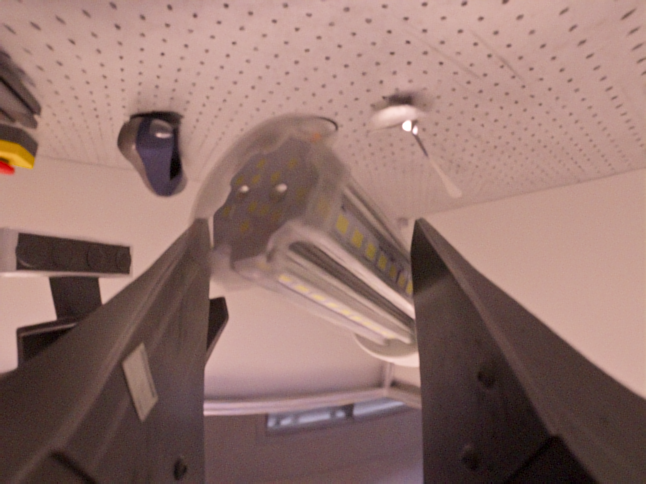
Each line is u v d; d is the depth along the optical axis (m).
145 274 0.064
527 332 0.052
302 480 2.229
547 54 0.259
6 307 0.518
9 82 0.322
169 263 0.069
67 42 0.275
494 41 0.258
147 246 0.695
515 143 0.463
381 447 2.741
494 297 0.061
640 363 0.435
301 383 0.866
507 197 0.731
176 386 0.066
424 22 0.253
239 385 0.778
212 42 0.293
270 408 0.783
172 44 0.288
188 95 0.397
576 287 0.550
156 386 0.057
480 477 0.050
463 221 0.848
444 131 0.467
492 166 0.569
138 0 0.228
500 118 0.401
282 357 0.846
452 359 0.068
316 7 0.247
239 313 0.798
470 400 0.059
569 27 0.228
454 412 0.065
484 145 0.491
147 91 0.375
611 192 0.499
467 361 0.061
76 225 0.604
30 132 0.466
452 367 0.068
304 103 0.428
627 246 0.469
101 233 0.637
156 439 0.053
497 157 0.527
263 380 0.812
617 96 0.303
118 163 0.635
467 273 0.068
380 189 0.773
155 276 0.064
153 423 0.053
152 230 0.704
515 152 0.494
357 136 0.516
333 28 0.276
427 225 0.088
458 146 0.510
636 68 0.266
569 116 0.352
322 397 0.862
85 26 0.255
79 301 0.153
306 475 2.321
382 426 2.762
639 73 0.271
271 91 0.397
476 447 0.053
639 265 0.451
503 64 0.289
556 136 0.410
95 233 0.629
